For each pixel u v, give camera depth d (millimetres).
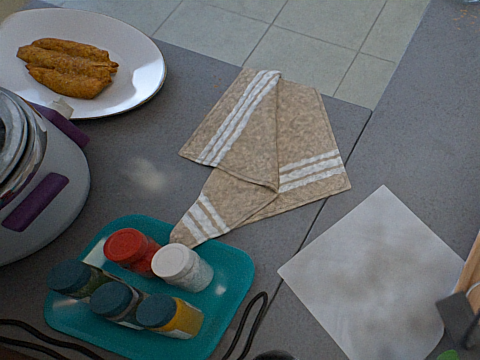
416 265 777
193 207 822
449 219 815
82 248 812
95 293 665
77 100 945
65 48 983
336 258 787
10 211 708
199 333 738
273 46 2218
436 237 799
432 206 828
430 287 759
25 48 976
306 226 817
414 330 730
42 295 779
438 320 734
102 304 658
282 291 766
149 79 946
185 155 886
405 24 2263
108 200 852
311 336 732
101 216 838
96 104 930
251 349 727
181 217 832
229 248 782
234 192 844
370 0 2342
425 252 787
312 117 920
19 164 705
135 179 870
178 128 920
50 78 944
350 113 927
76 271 680
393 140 895
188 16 2311
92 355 728
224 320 729
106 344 721
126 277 783
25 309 770
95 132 919
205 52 2206
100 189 862
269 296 763
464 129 902
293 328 738
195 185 861
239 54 2198
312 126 910
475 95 939
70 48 982
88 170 838
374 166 869
